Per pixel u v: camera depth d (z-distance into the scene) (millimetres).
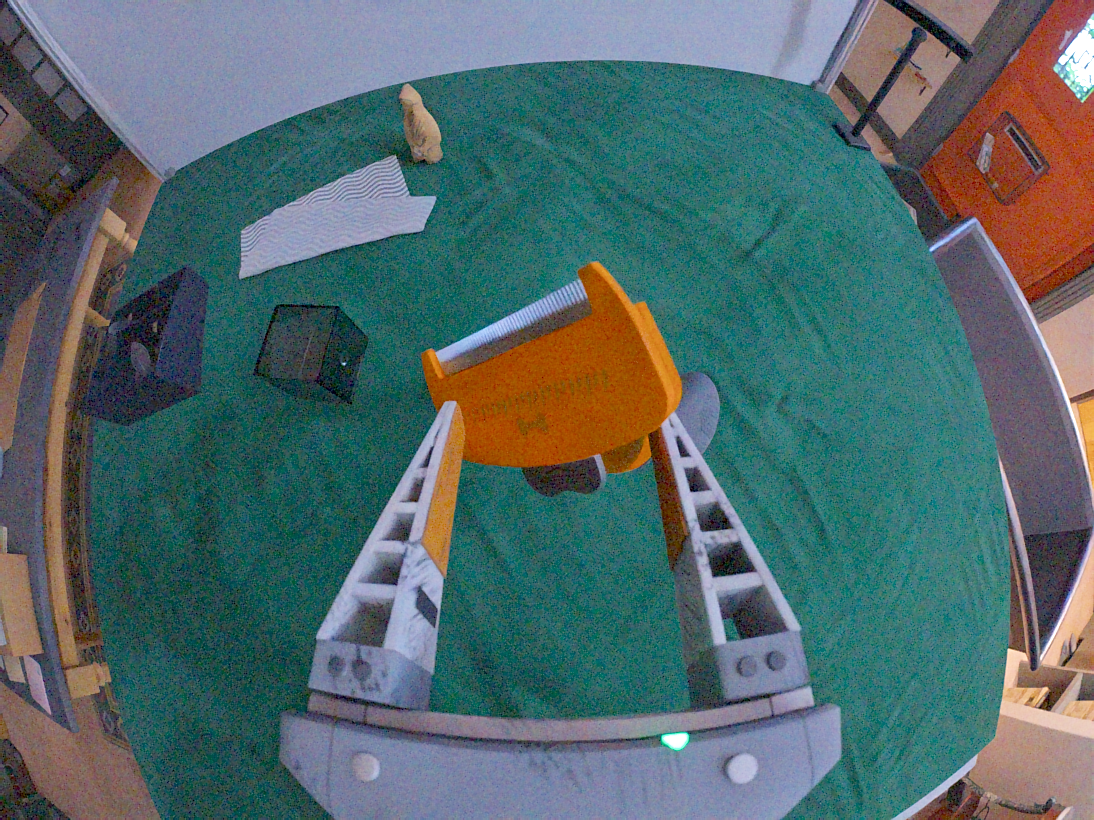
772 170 486
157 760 292
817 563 366
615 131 497
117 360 367
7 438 528
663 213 461
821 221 465
